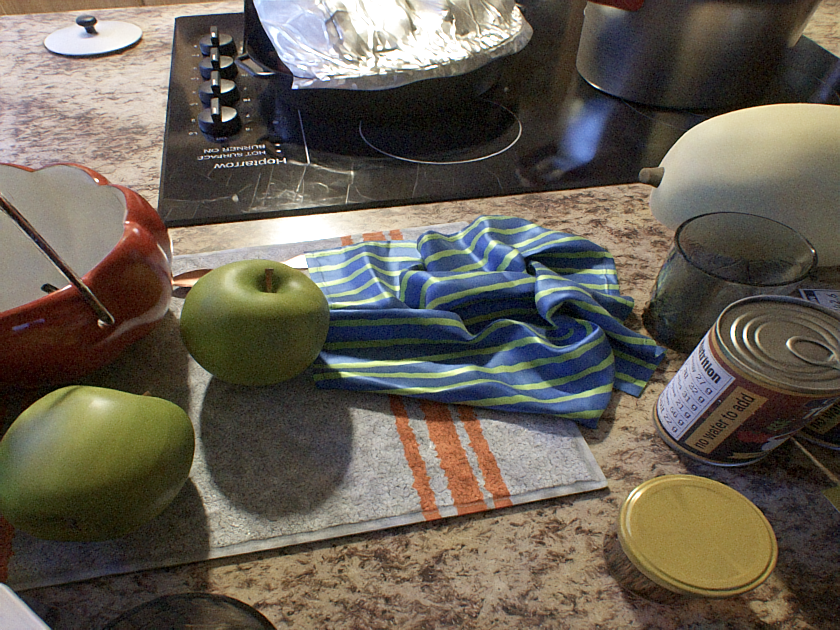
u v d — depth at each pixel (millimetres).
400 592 337
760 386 309
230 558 350
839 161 408
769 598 333
